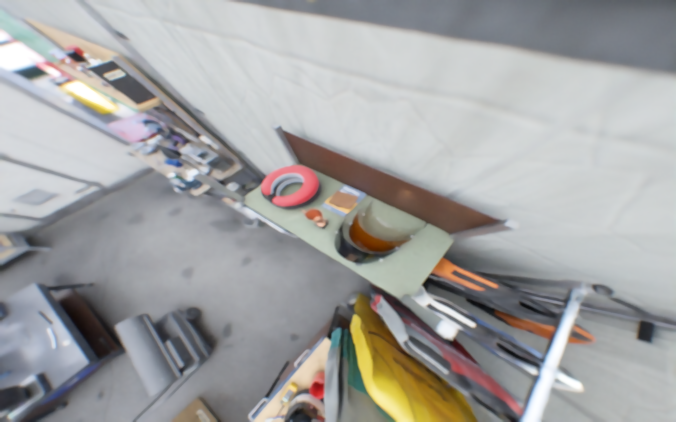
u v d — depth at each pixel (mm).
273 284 2021
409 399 447
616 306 558
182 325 1677
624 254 376
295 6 281
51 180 2201
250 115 757
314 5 267
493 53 216
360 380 630
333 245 622
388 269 577
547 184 336
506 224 396
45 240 2379
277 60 403
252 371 1656
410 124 372
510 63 215
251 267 2121
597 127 224
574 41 175
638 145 223
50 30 1052
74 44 1047
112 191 2716
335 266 2096
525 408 337
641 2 143
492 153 331
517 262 660
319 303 1913
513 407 403
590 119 221
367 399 550
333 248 617
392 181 524
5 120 1727
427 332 691
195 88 838
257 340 1771
